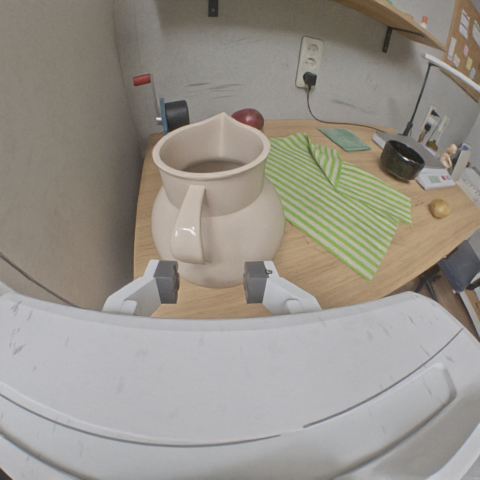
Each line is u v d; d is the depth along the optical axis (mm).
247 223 158
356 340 52
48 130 130
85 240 203
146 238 287
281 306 90
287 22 355
